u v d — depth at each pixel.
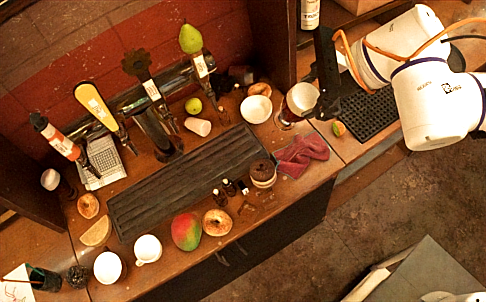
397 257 1.208
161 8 0.900
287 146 1.099
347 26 1.083
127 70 0.623
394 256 1.229
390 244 1.773
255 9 1.051
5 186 0.689
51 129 0.587
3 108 0.743
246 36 1.217
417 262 0.903
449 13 1.547
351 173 1.506
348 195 1.847
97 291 0.827
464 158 2.070
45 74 0.784
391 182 1.996
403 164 2.064
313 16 0.984
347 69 0.560
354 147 1.106
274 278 1.687
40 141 0.924
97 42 0.838
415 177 2.008
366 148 1.102
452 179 1.986
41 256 0.875
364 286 1.453
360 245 1.779
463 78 0.436
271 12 0.955
